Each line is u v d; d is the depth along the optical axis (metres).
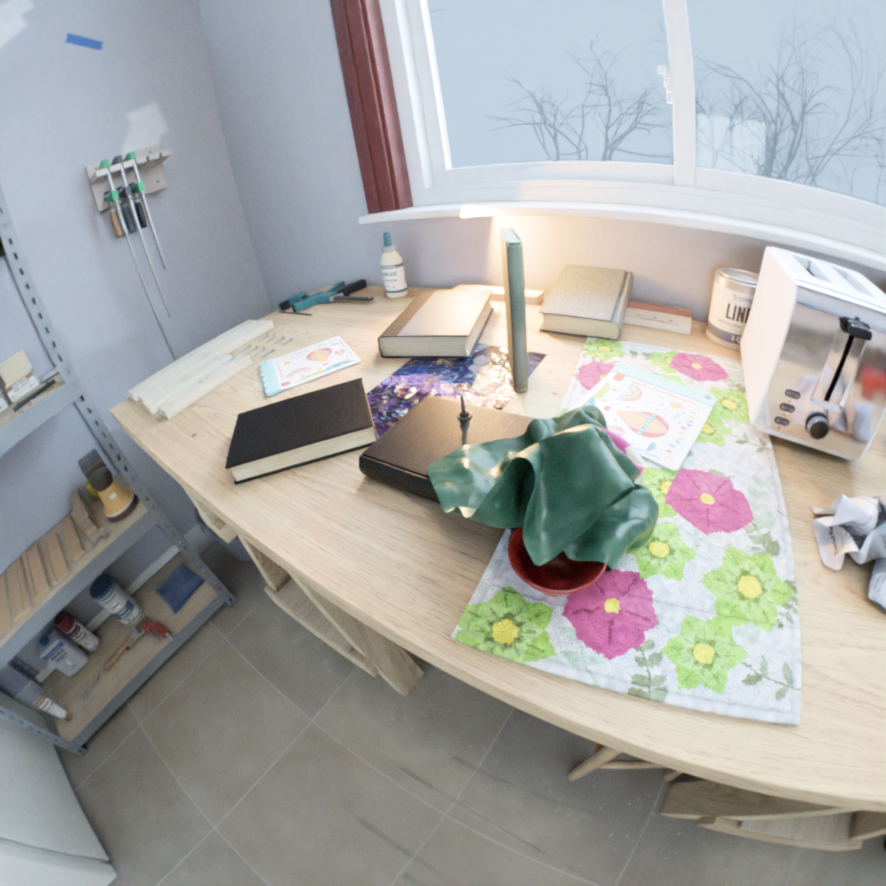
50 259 0.779
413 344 0.673
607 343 0.634
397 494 0.427
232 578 1.373
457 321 0.682
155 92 0.829
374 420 0.547
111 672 0.945
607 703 0.226
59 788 0.562
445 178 0.938
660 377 0.519
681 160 0.593
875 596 0.206
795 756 0.148
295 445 0.473
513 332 0.502
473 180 0.903
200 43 0.852
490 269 0.931
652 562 0.306
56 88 0.562
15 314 0.733
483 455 0.395
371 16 0.643
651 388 0.505
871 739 0.126
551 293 0.720
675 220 0.579
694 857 0.472
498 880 0.543
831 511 0.269
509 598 0.306
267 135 1.014
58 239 0.780
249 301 1.443
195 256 1.197
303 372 0.700
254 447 0.482
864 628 0.194
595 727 0.214
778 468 0.360
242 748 0.853
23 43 0.391
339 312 0.962
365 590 0.335
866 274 0.439
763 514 0.315
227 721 0.920
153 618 1.133
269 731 0.901
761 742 0.167
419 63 0.755
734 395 0.473
